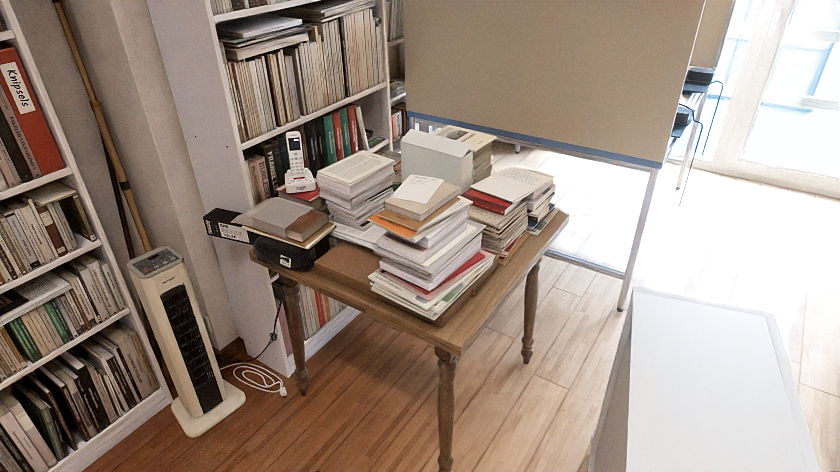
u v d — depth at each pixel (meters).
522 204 1.672
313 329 2.274
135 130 1.768
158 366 2.009
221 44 1.501
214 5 1.448
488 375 2.201
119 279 1.769
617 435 1.369
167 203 1.886
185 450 1.933
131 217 2.062
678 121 2.282
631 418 1.107
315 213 1.661
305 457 1.898
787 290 2.621
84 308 1.709
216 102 1.590
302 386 2.084
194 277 2.052
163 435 1.989
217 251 2.040
